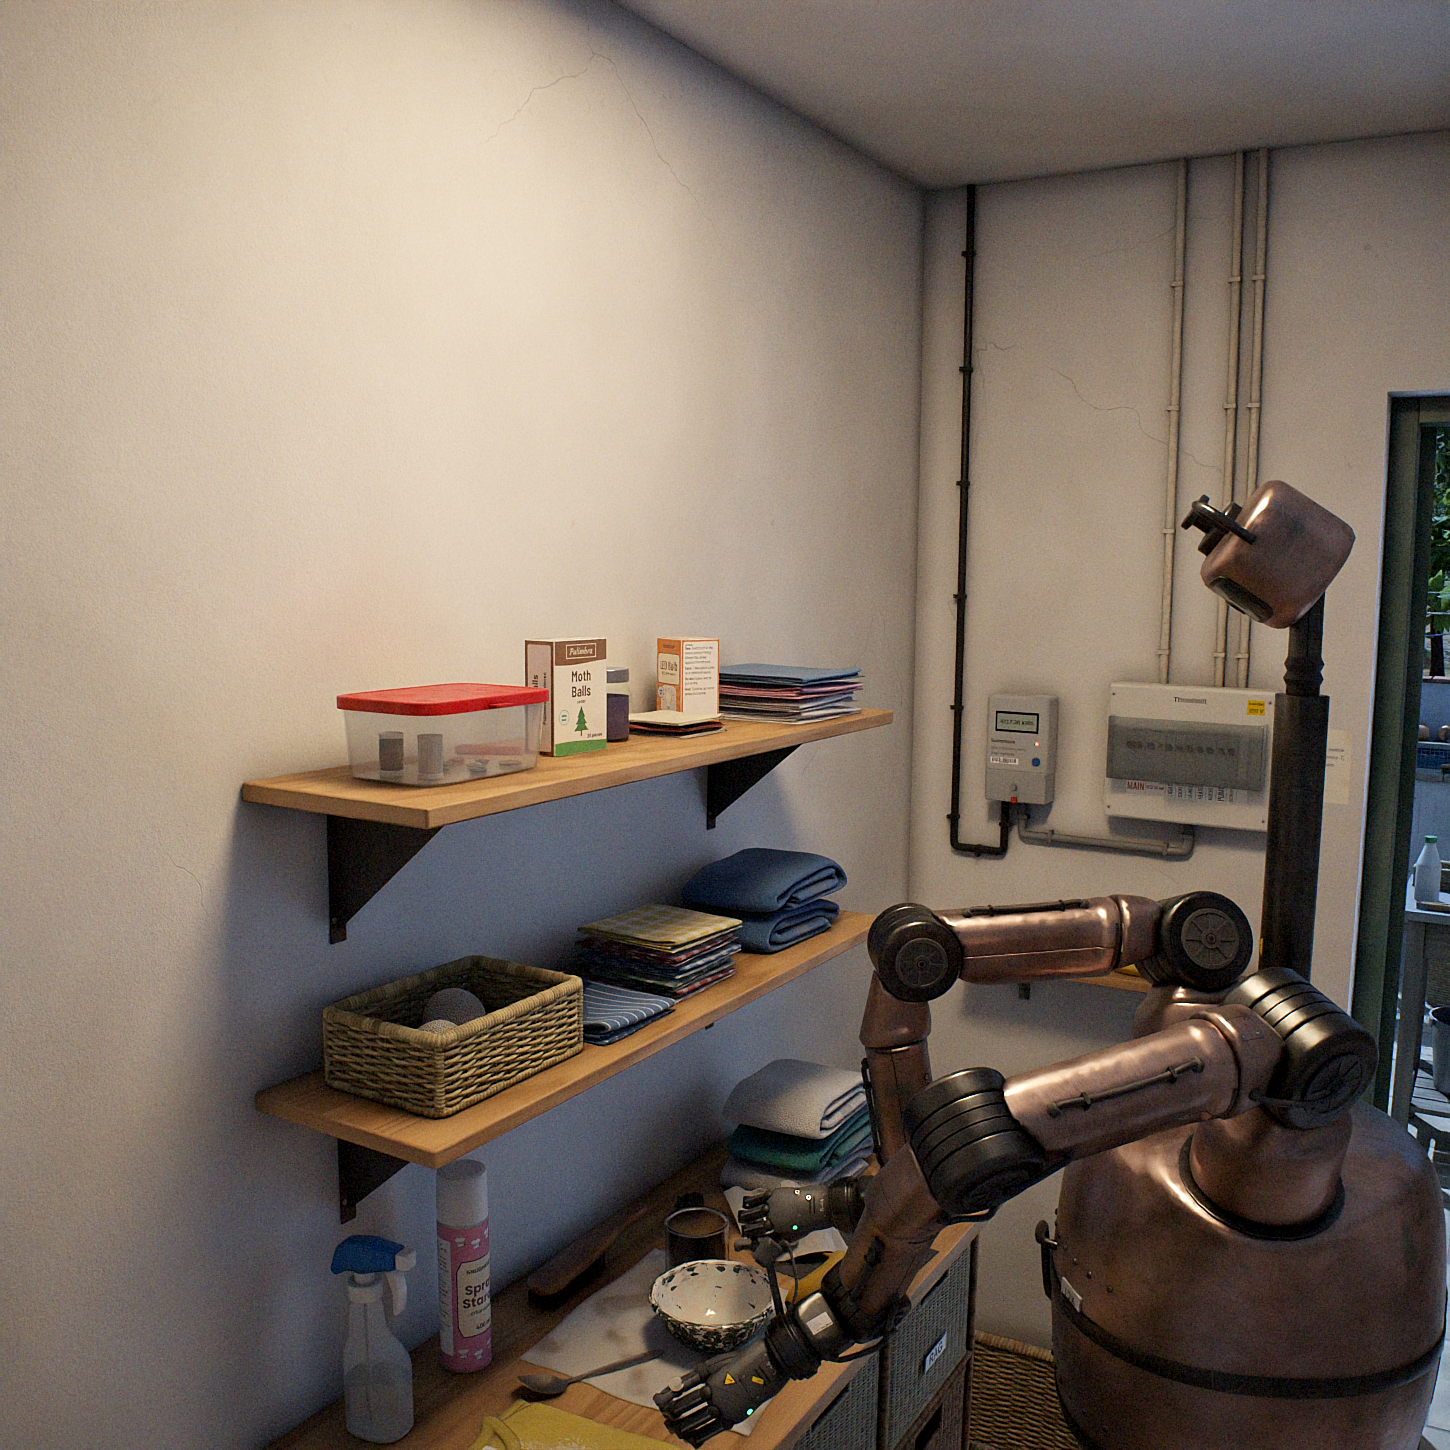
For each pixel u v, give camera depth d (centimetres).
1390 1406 124.1
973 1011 272.9
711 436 200.7
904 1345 182.4
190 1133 128.5
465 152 151.5
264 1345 138.0
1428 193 216.3
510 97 157.2
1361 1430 123.5
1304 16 171.4
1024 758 255.8
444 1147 123.5
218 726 128.5
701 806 205.6
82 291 112.7
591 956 171.6
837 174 229.4
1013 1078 111.4
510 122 157.6
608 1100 189.6
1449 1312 323.5
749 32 182.2
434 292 149.1
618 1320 164.2
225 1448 134.1
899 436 258.4
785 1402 148.0
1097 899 152.9
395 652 148.1
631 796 189.3
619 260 178.0
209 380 124.6
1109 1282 130.6
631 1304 167.9
